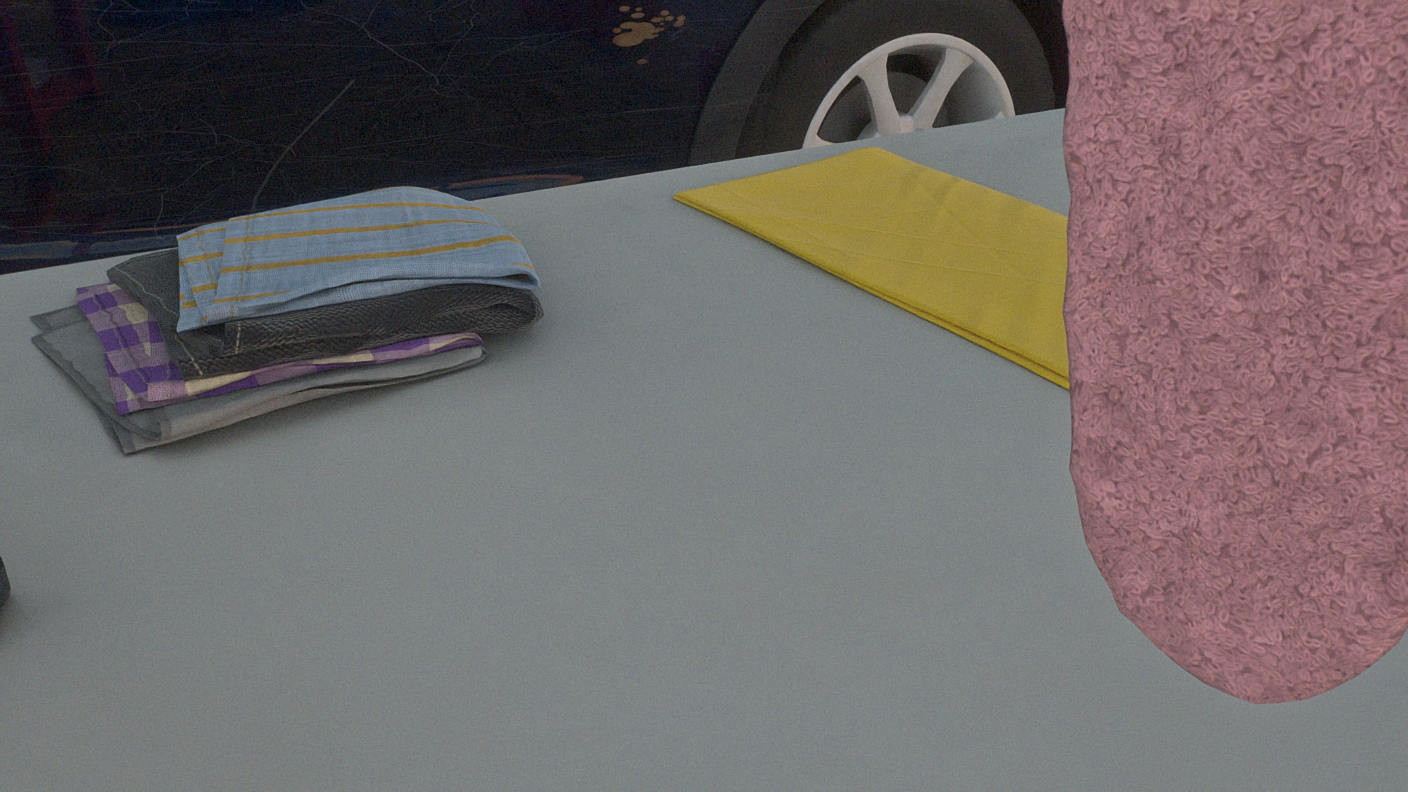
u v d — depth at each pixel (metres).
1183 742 0.348
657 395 0.526
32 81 1.576
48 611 0.404
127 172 1.682
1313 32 0.207
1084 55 0.232
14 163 1.618
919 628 0.392
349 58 1.727
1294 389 0.228
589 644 0.387
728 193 0.732
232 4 1.633
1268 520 0.240
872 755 0.345
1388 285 0.214
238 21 1.645
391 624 0.396
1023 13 2.331
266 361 0.521
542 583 0.414
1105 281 0.244
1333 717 0.356
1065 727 0.354
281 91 1.711
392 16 1.725
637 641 0.388
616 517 0.448
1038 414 0.509
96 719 0.360
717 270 0.642
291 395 0.517
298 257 0.582
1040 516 0.446
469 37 1.784
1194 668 0.263
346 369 0.539
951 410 0.513
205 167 1.722
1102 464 0.258
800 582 0.413
